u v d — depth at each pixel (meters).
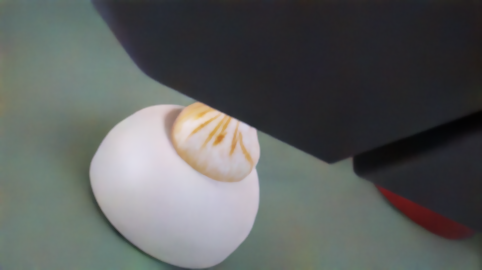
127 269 0.113
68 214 0.114
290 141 0.052
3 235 0.104
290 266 0.139
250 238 0.138
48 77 0.137
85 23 0.159
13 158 0.116
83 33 0.155
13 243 0.104
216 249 0.119
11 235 0.105
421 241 0.178
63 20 0.154
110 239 0.116
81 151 0.127
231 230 0.119
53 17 0.153
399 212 0.182
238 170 0.118
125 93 0.148
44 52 0.142
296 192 0.160
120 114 0.142
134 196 0.114
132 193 0.114
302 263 0.142
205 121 0.116
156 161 0.114
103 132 0.135
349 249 0.156
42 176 0.117
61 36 0.149
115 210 0.116
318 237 0.152
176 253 0.117
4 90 0.127
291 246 0.144
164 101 0.155
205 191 0.115
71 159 0.124
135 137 0.117
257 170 0.157
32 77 0.134
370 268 0.155
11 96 0.127
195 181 0.115
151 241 0.115
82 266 0.108
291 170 0.165
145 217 0.114
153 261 0.118
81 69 0.145
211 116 0.117
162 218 0.114
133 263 0.115
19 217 0.108
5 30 0.140
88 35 0.156
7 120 0.122
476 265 0.186
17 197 0.111
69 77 0.141
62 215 0.113
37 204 0.112
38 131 0.124
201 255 0.118
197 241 0.116
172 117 0.124
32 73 0.135
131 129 0.119
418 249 0.174
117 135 0.120
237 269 0.129
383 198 0.182
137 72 0.157
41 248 0.106
